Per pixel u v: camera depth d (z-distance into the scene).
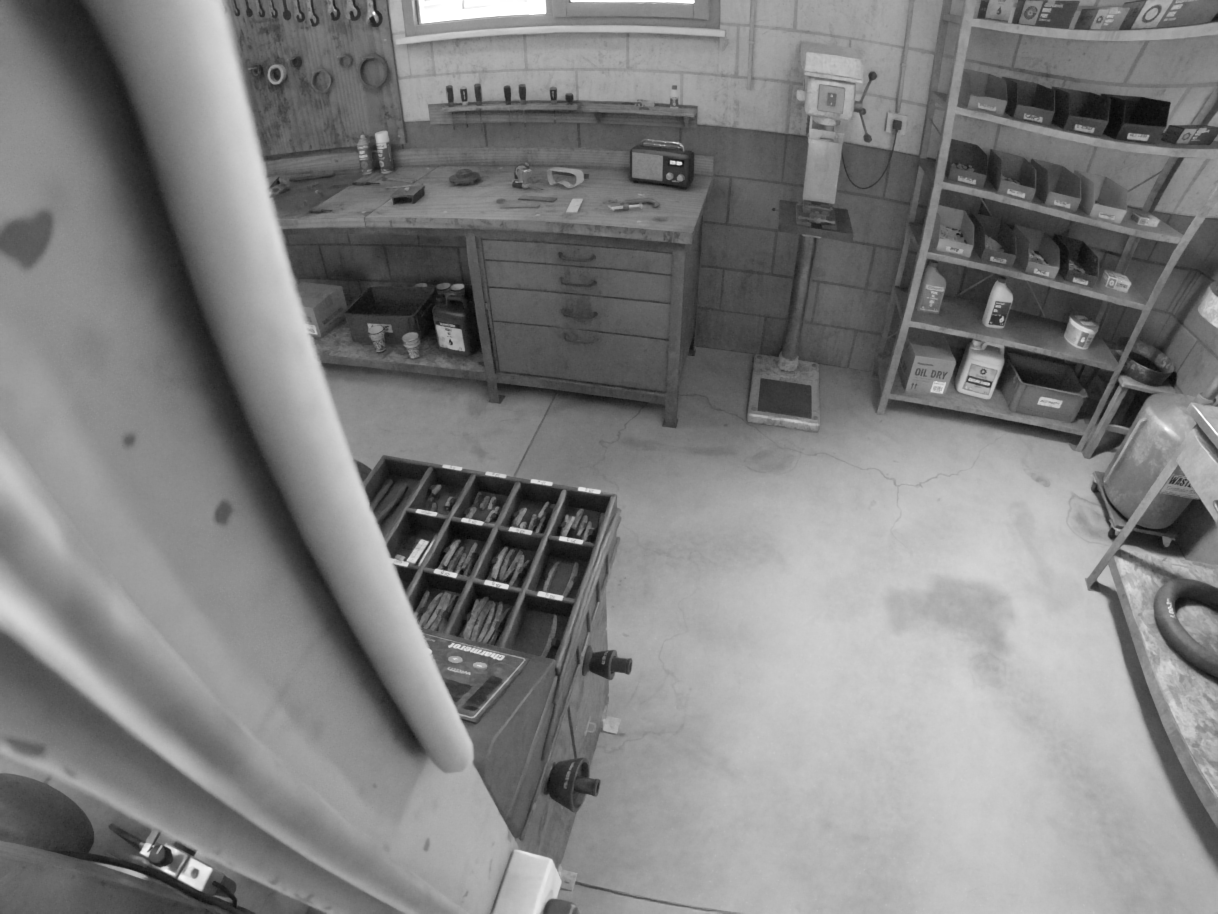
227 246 0.090
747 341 3.114
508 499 1.247
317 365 0.120
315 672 0.160
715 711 1.786
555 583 1.153
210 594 0.118
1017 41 1.833
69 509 0.082
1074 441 2.626
